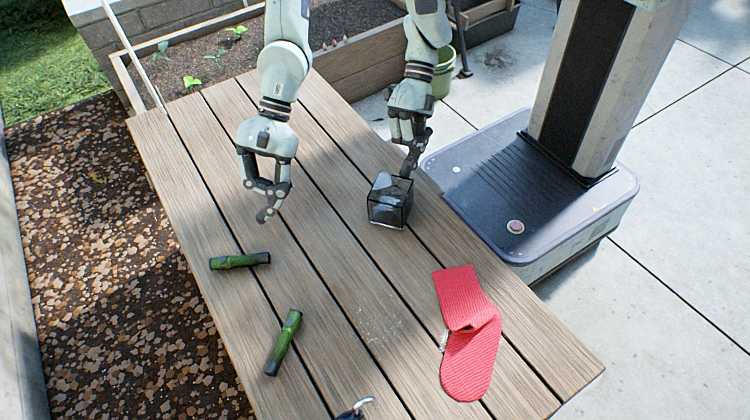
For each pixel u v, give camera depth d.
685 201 1.637
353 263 0.903
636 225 1.582
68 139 2.019
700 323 1.352
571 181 1.382
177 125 1.195
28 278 1.563
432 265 0.891
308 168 1.073
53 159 1.939
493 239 1.264
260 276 0.895
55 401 1.298
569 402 1.232
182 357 1.361
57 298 1.510
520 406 0.721
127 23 1.914
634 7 0.996
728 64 2.122
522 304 0.830
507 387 0.740
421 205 0.986
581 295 1.427
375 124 1.980
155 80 1.817
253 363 0.786
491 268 0.880
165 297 1.495
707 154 1.774
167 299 1.491
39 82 2.311
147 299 1.493
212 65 1.856
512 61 2.220
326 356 0.787
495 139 1.512
